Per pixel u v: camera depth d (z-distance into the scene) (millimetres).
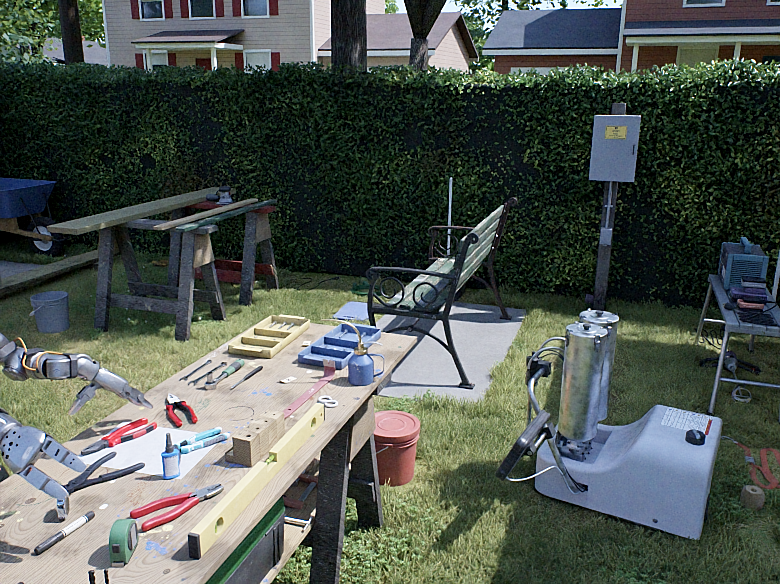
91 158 6641
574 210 5318
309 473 2523
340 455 2204
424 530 2630
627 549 2500
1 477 1745
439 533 2572
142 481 1584
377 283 5922
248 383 2106
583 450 2884
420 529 2628
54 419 3425
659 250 5214
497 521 2677
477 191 5555
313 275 6166
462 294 5606
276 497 1541
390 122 5643
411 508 2734
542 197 5381
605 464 2716
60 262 6031
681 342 4555
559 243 5422
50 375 1655
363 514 2621
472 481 2906
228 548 1360
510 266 5561
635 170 5123
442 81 5352
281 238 6225
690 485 2524
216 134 6203
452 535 2606
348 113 5693
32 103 6750
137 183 6590
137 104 6393
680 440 2600
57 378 1664
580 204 5304
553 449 2669
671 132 4938
